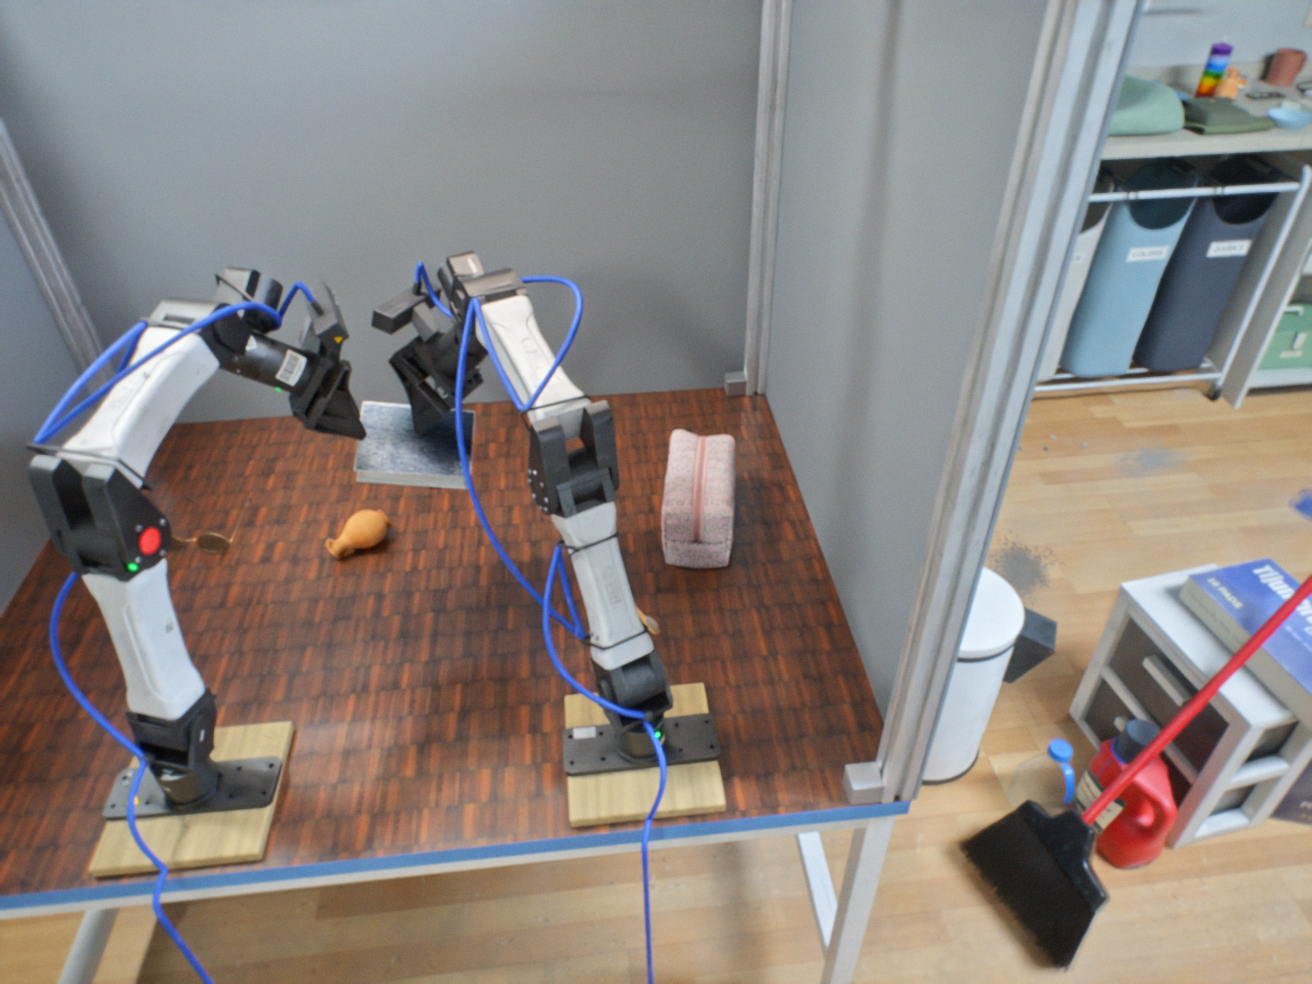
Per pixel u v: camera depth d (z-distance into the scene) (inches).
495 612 55.43
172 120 57.94
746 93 60.76
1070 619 92.75
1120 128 96.11
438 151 60.91
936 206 36.61
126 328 66.23
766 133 60.99
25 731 48.92
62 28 54.16
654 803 42.62
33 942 68.27
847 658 52.36
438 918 69.41
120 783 45.15
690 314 70.54
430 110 59.25
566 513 40.87
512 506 63.26
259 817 44.07
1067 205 26.25
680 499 56.20
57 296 62.96
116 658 52.85
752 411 72.16
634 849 45.94
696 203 65.08
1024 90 28.95
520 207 63.87
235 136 58.94
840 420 52.82
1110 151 95.82
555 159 62.08
